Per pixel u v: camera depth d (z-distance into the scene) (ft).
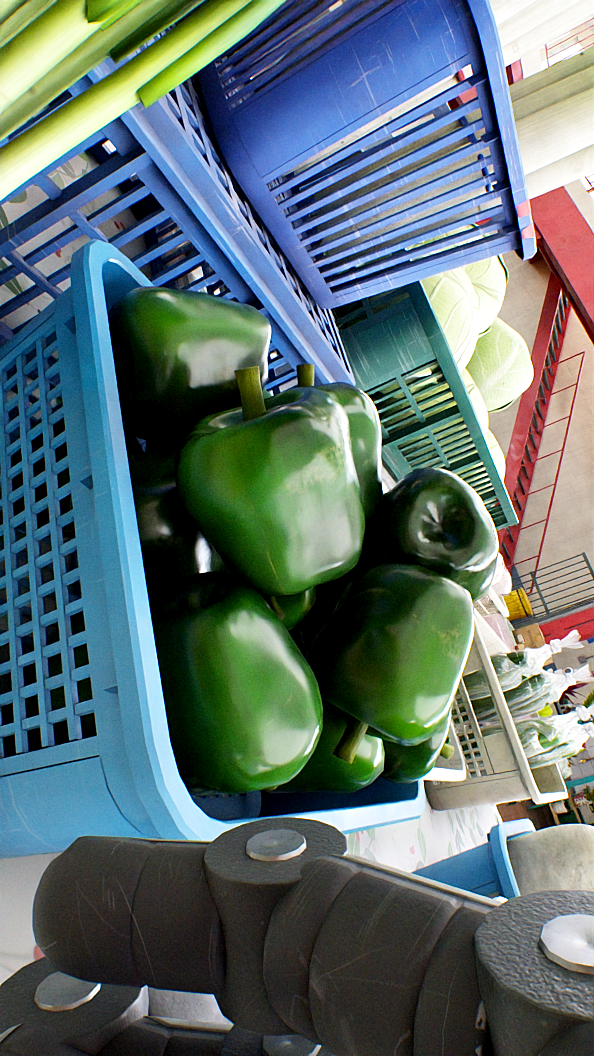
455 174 1.477
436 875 1.825
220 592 0.885
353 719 1.016
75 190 1.141
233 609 0.838
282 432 0.819
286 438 0.819
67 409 0.964
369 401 1.095
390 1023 0.178
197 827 0.704
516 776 2.944
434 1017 0.171
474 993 0.169
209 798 1.473
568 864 1.762
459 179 1.592
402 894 0.202
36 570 0.903
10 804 0.815
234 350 1.071
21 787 0.809
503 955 0.169
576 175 1.667
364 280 1.748
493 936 0.177
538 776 4.466
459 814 3.576
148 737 0.695
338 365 1.779
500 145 1.422
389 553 1.091
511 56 1.399
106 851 0.252
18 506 1.152
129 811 0.746
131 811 0.745
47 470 0.947
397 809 1.329
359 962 0.190
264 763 0.807
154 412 1.051
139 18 0.673
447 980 0.174
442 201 1.541
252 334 1.086
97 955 0.232
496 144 1.418
